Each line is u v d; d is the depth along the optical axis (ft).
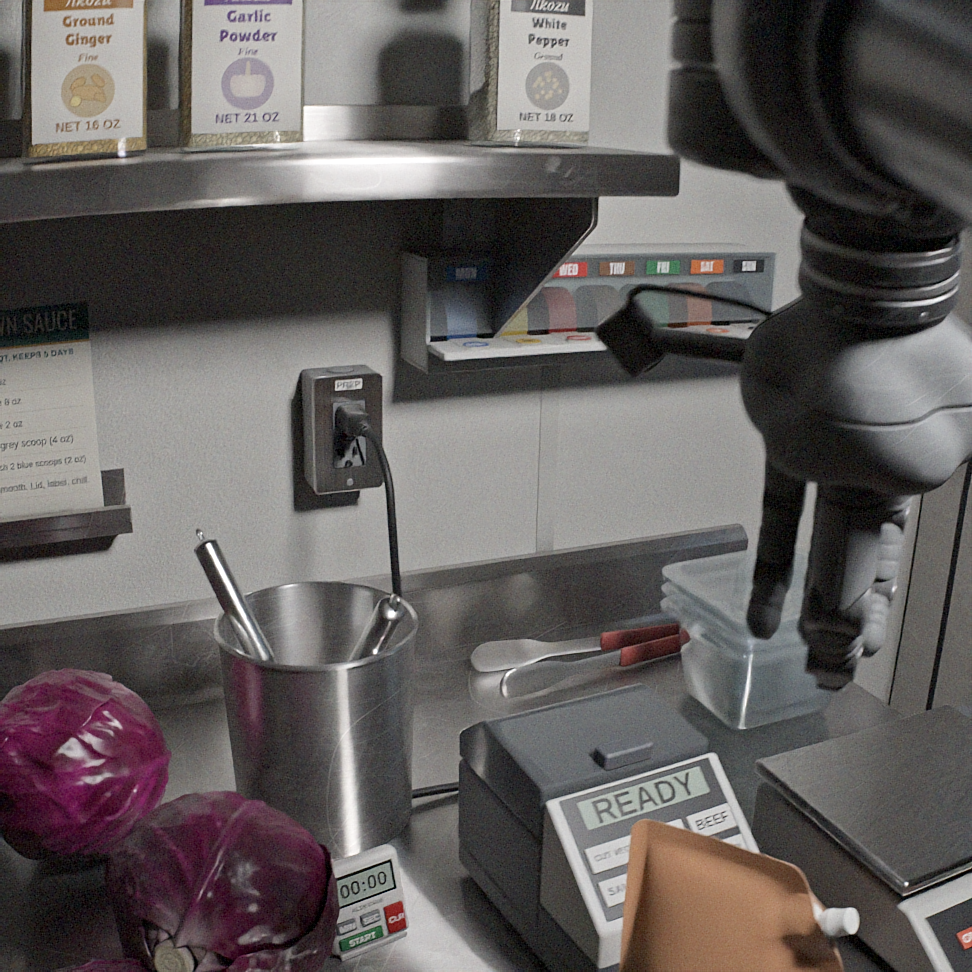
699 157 0.942
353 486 3.741
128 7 2.476
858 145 0.760
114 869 2.300
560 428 4.187
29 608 3.587
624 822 2.506
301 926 2.263
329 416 3.634
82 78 2.481
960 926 2.474
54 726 2.702
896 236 1.212
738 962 2.063
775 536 1.631
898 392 1.267
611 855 2.441
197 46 2.583
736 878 2.056
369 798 2.986
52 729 2.699
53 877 2.837
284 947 2.239
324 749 2.879
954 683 4.928
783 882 2.004
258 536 3.845
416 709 3.812
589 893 2.388
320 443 3.650
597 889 2.396
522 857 2.630
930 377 1.285
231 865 2.223
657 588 4.460
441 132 3.616
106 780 2.703
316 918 2.334
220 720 3.688
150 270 3.428
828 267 1.262
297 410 3.767
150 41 3.201
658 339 1.471
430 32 3.541
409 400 3.917
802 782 2.885
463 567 4.130
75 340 3.371
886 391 1.266
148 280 3.435
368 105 3.494
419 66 3.564
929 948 2.425
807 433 1.317
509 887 2.719
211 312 3.549
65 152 2.523
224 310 3.565
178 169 2.440
